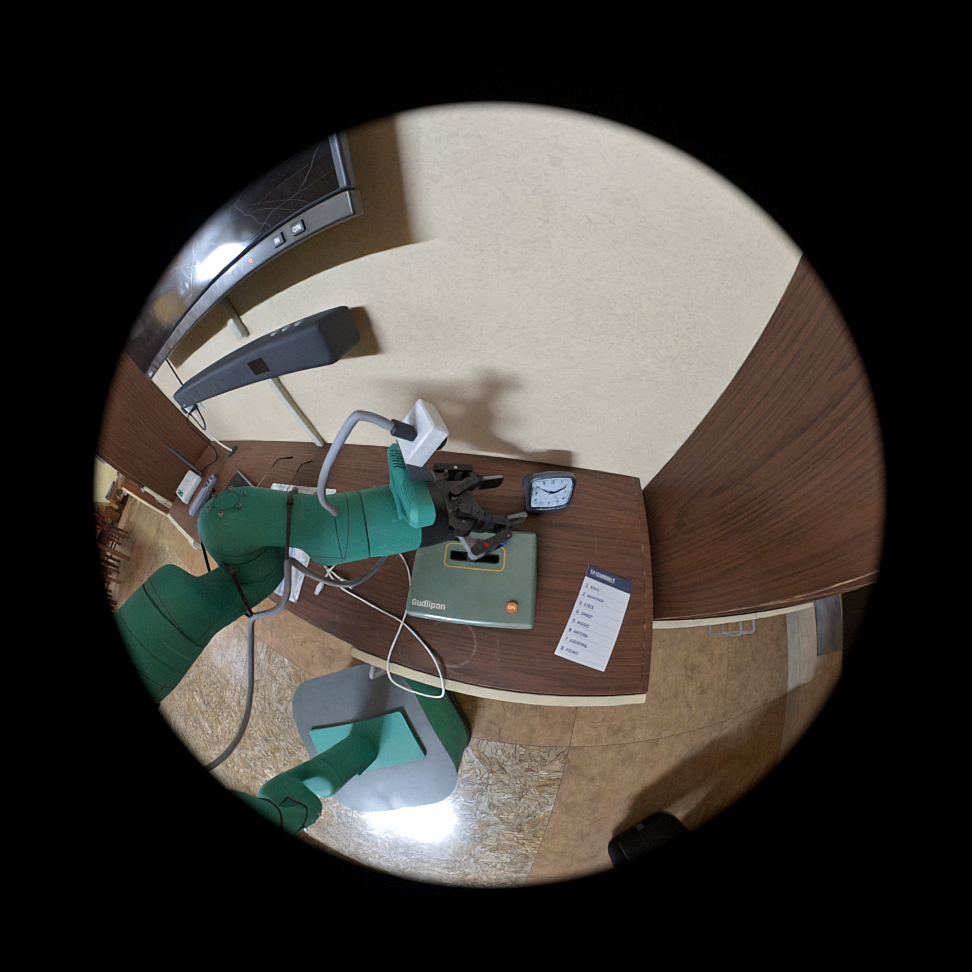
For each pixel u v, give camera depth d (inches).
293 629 29.51
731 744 13.74
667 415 11.85
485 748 21.37
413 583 12.38
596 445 15.83
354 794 10.05
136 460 11.13
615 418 13.31
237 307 7.44
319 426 19.11
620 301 7.31
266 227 2.60
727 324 5.95
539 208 4.66
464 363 12.07
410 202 4.60
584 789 16.11
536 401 13.64
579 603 13.04
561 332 9.46
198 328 7.65
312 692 16.45
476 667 11.40
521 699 10.33
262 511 5.08
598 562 14.35
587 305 7.94
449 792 11.58
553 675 10.93
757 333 5.38
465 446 18.83
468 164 3.24
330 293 8.17
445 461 19.10
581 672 10.87
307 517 6.07
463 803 15.84
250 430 21.31
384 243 6.18
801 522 4.22
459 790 17.24
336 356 8.58
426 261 7.09
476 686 10.85
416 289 8.35
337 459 19.95
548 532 15.64
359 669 18.59
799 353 3.50
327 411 17.06
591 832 10.67
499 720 23.77
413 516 6.61
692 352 7.99
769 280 3.13
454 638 12.32
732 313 5.40
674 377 9.59
